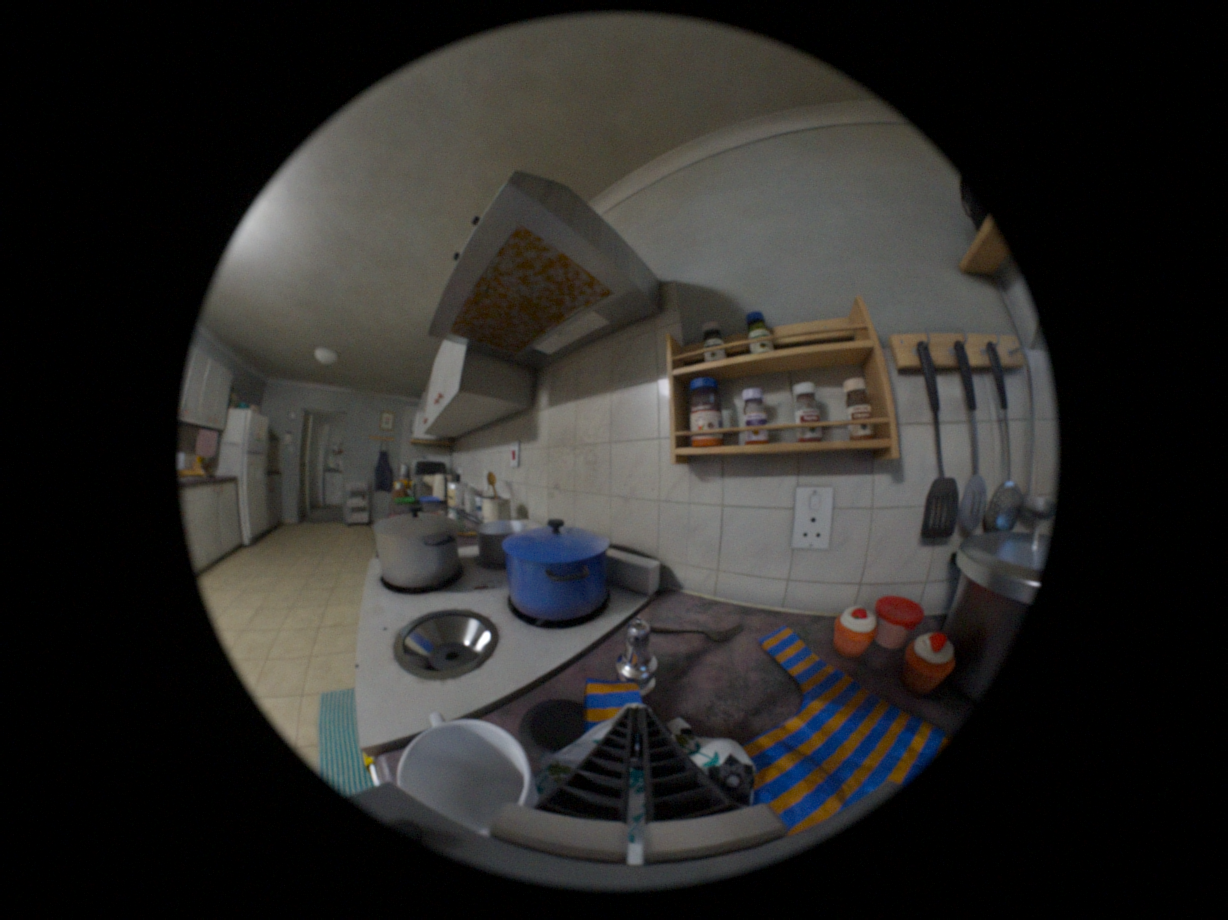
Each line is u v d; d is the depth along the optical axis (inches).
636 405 22.88
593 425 26.54
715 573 16.72
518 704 6.20
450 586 15.34
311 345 40.04
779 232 12.93
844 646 6.40
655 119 11.65
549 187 9.10
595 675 8.82
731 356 16.97
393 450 122.29
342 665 14.03
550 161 18.69
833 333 10.99
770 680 6.80
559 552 13.96
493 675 7.53
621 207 26.68
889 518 8.72
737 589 15.35
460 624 11.52
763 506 14.97
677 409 17.18
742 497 16.06
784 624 10.98
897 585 7.29
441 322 19.39
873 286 8.56
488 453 47.81
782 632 9.66
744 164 13.21
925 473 7.06
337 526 78.16
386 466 115.99
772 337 12.16
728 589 15.82
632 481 22.67
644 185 23.39
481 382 28.34
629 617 14.73
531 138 13.73
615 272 15.82
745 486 15.98
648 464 21.64
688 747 3.84
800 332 10.91
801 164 8.81
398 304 44.34
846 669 5.27
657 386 21.48
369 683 3.63
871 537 9.45
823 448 10.21
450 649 9.55
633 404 23.12
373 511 106.31
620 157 18.92
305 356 43.50
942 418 6.08
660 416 21.10
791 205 11.39
